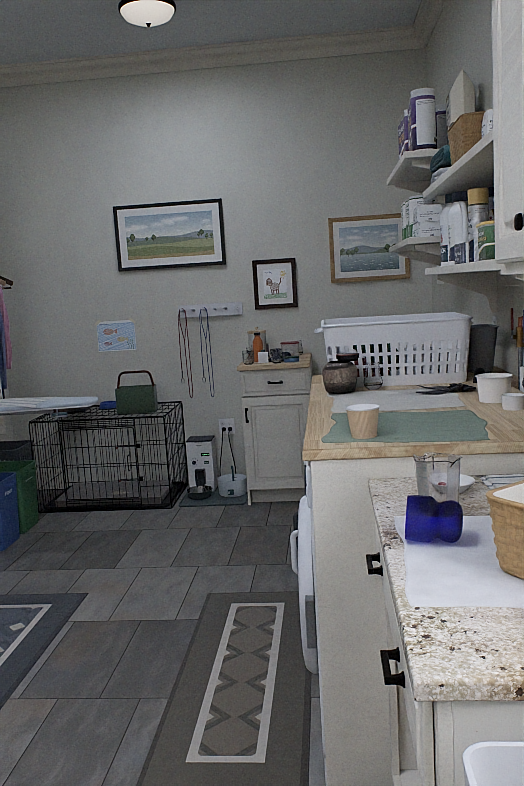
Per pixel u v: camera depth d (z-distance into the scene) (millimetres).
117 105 4967
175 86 4912
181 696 2524
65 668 2781
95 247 5130
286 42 4727
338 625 1872
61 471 5386
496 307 3022
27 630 3104
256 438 4628
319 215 4956
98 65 4876
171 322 5163
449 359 2741
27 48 4616
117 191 5056
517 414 2076
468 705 902
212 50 4778
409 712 1058
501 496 1195
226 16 4285
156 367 5223
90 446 5360
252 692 2521
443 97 4172
